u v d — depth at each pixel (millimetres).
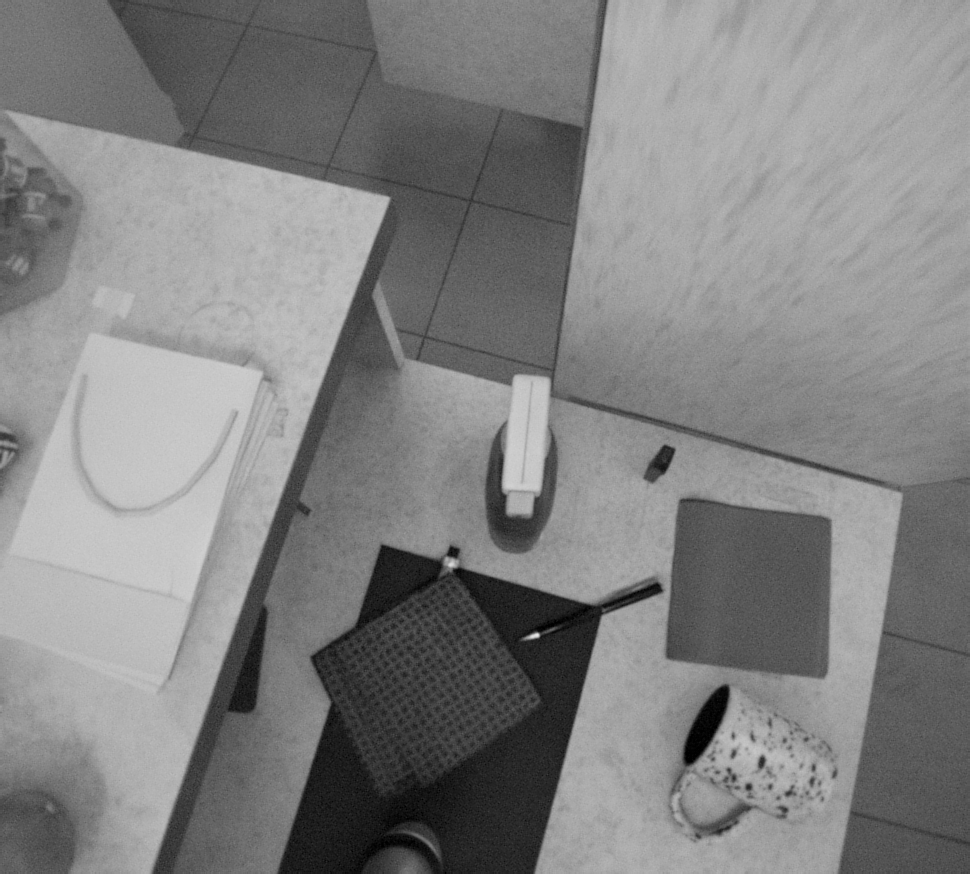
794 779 582
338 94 1773
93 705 393
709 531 700
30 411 437
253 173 477
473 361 1592
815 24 183
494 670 671
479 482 730
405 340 1606
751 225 298
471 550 713
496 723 659
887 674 1417
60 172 479
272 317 450
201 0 1857
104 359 421
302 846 644
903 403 465
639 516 719
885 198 250
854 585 700
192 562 395
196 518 400
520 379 478
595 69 228
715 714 665
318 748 665
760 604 691
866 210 261
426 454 737
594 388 684
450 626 681
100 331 449
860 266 304
